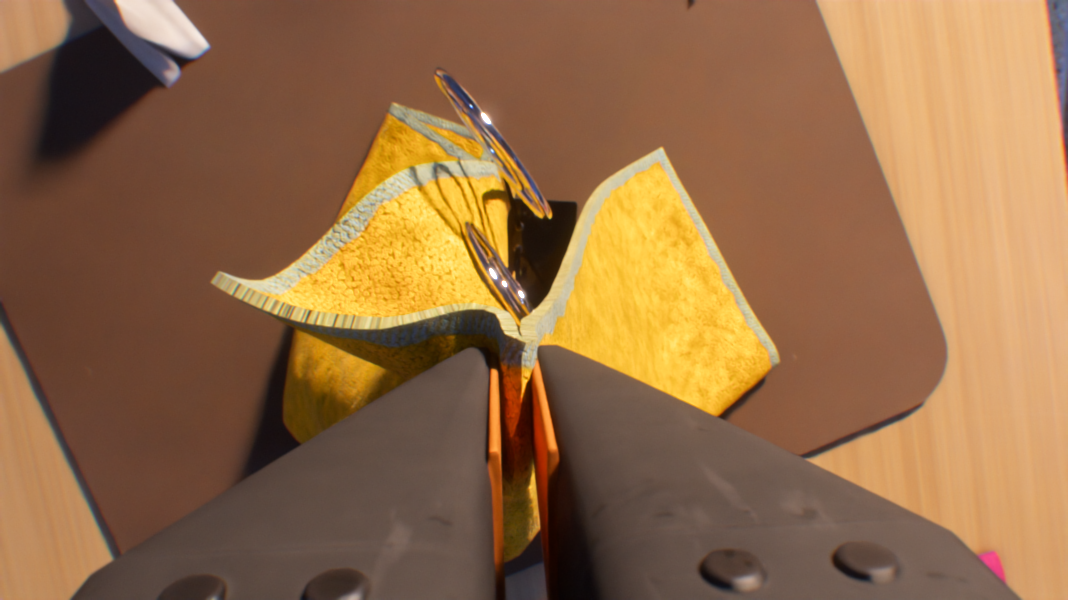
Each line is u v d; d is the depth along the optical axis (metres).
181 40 0.328
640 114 0.336
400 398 0.101
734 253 0.341
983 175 0.342
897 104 0.340
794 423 0.347
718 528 0.063
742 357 0.335
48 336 0.342
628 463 0.077
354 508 0.068
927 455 0.352
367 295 0.150
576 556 0.067
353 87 0.334
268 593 0.055
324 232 0.339
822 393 0.346
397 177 0.160
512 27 0.333
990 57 0.338
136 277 0.340
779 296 0.343
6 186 0.337
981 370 0.349
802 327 0.344
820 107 0.336
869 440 0.352
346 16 0.332
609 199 0.294
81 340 0.342
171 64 0.329
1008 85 0.339
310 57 0.333
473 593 0.058
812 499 0.068
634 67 0.334
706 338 0.334
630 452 0.080
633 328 0.275
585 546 0.065
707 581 0.056
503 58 0.334
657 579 0.057
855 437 0.351
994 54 0.338
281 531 0.064
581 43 0.333
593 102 0.335
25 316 0.341
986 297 0.347
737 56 0.334
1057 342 0.349
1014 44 0.338
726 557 0.058
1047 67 0.339
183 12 0.331
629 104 0.336
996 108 0.340
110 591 0.056
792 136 0.337
